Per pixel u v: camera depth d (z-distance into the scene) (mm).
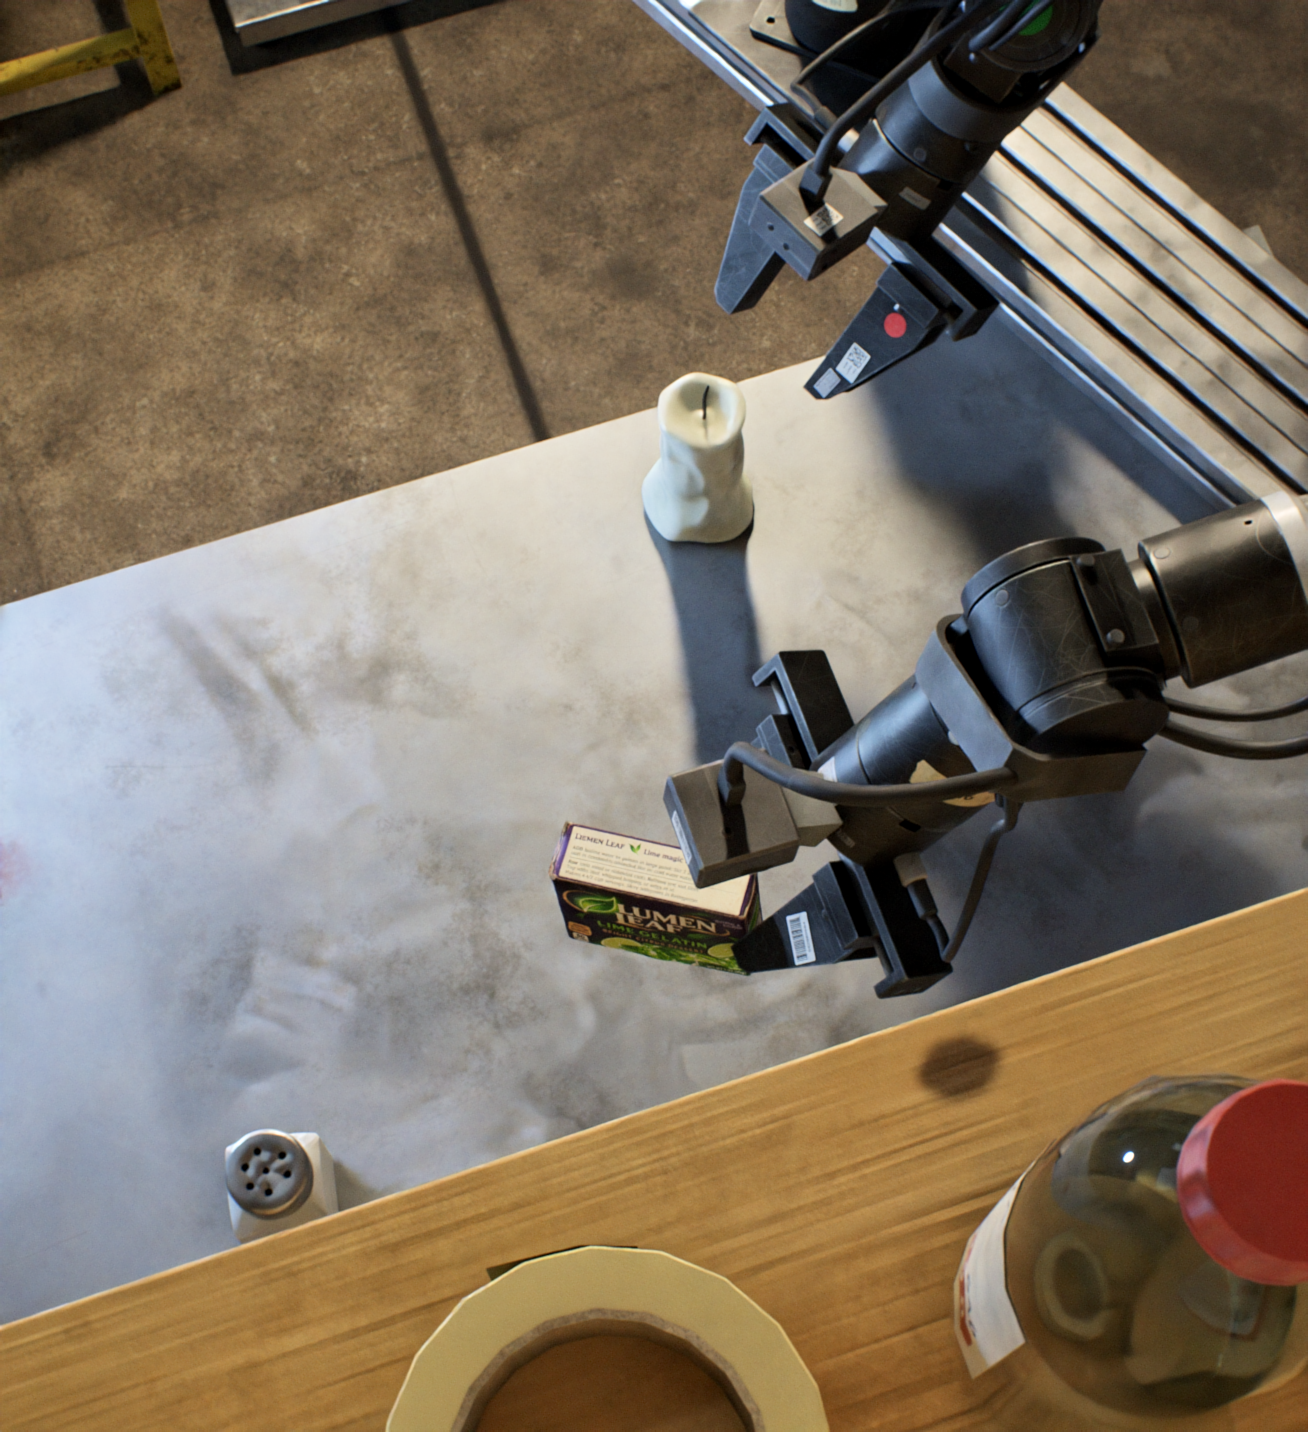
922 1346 635
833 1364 633
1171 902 1257
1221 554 860
